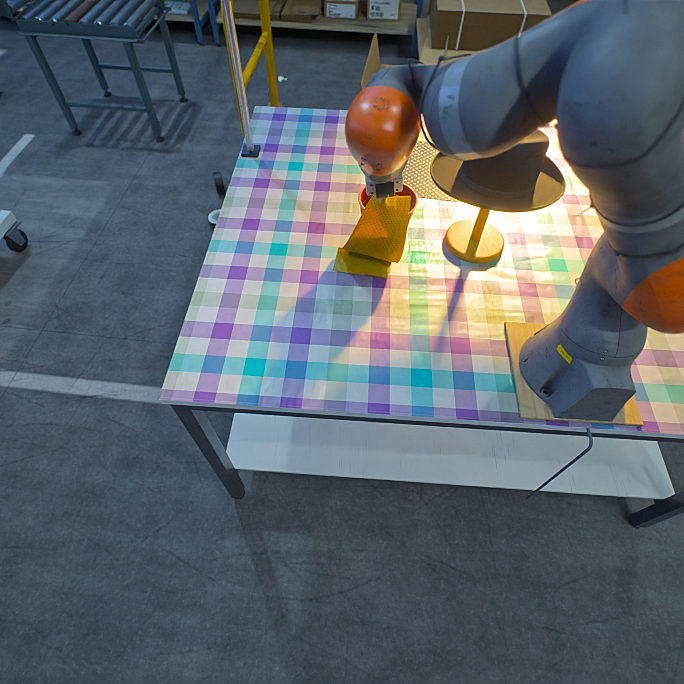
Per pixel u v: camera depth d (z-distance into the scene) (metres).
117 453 1.877
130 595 1.587
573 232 1.398
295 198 1.476
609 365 0.929
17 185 2.859
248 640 1.516
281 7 3.912
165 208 2.749
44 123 3.259
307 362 1.121
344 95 3.524
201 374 1.098
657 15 0.440
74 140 3.143
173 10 3.898
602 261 0.824
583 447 1.666
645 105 0.441
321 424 1.707
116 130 3.218
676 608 1.582
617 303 0.836
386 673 1.469
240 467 1.610
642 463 1.634
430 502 1.778
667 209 0.596
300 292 1.249
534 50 0.550
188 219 2.695
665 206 0.590
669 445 1.922
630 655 1.503
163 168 2.974
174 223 2.674
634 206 0.589
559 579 1.629
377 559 1.660
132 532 1.704
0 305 2.312
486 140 0.614
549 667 1.483
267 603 1.577
